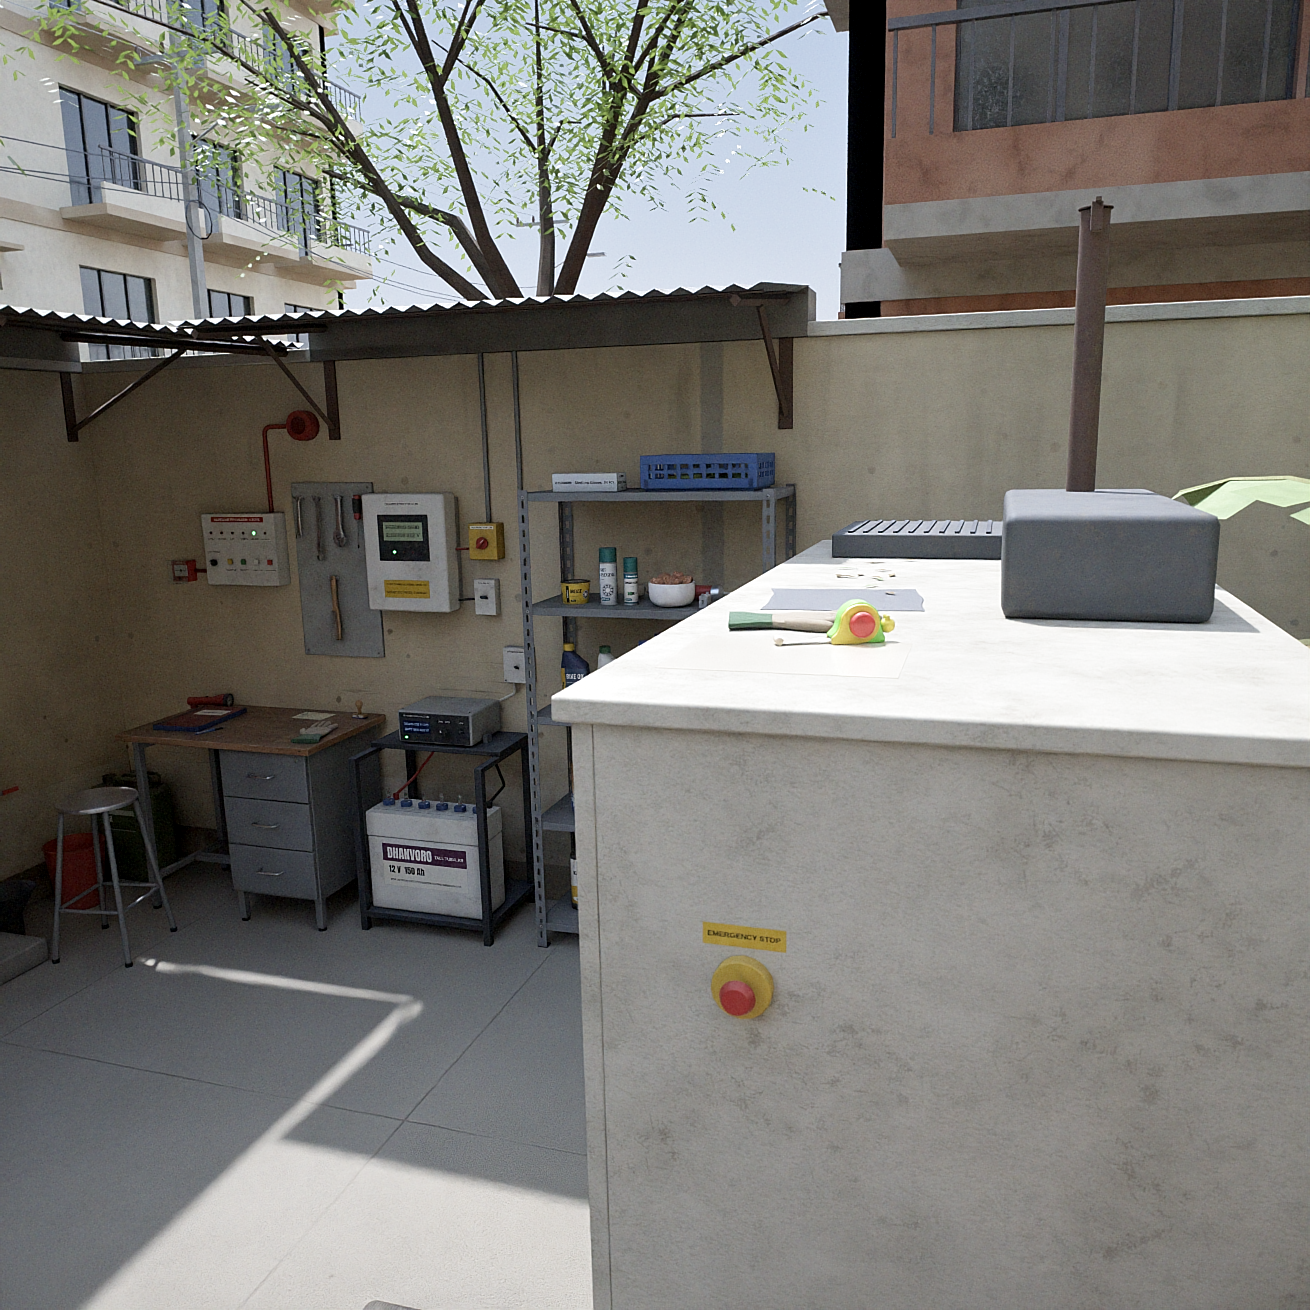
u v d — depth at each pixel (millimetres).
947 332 3590
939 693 1354
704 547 3988
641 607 3746
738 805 1356
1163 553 1790
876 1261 1424
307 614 4549
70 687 4688
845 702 1318
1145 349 3422
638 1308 1557
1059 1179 1325
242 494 4551
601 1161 1525
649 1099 1481
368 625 4469
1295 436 3344
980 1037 1320
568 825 3928
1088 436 2473
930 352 3618
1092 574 1830
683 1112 1469
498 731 4370
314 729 4221
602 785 1408
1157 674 1435
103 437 4710
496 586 4240
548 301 3193
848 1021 1369
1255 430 3374
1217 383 3380
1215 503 2676
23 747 4471
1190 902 1214
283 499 4494
